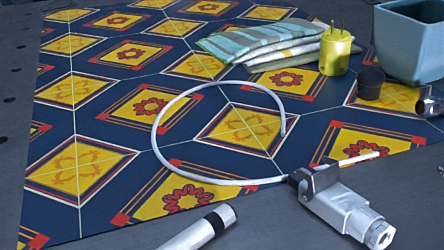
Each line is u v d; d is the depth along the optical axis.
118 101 0.514
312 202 0.332
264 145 0.420
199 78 0.559
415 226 0.322
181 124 0.462
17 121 0.488
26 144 0.446
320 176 0.323
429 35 0.444
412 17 0.532
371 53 0.601
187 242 0.300
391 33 0.488
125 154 0.419
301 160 0.397
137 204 0.356
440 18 0.513
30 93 0.548
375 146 0.410
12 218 0.351
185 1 0.875
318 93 0.507
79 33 0.735
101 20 0.793
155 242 0.321
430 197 0.348
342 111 0.469
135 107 0.500
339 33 0.530
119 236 0.328
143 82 0.556
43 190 0.377
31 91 0.553
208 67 0.587
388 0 0.819
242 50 0.588
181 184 0.375
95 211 0.351
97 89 0.545
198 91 0.527
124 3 0.884
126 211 0.349
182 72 0.577
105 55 0.643
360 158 0.389
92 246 0.321
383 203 0.345
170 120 0.470
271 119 0.462
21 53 0.672
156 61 0.614
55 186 0.381
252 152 0.411
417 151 0.403
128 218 0.342
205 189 0.368
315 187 0.322
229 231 0.327
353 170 0.383
